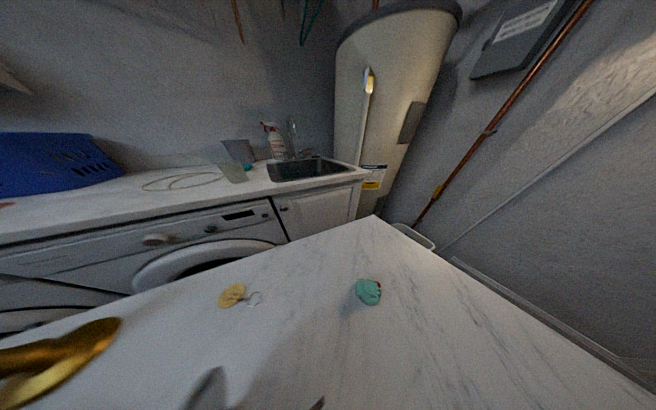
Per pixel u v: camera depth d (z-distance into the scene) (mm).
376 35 408
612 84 321
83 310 412
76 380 158
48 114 480
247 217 435
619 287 416
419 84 479
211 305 224
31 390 146
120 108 532
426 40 401
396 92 485
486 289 232
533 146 441
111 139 573
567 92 368
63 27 400
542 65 391
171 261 393
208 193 368
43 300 354
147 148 633
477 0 468
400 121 555
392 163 705
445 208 786
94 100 498
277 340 183
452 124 635
